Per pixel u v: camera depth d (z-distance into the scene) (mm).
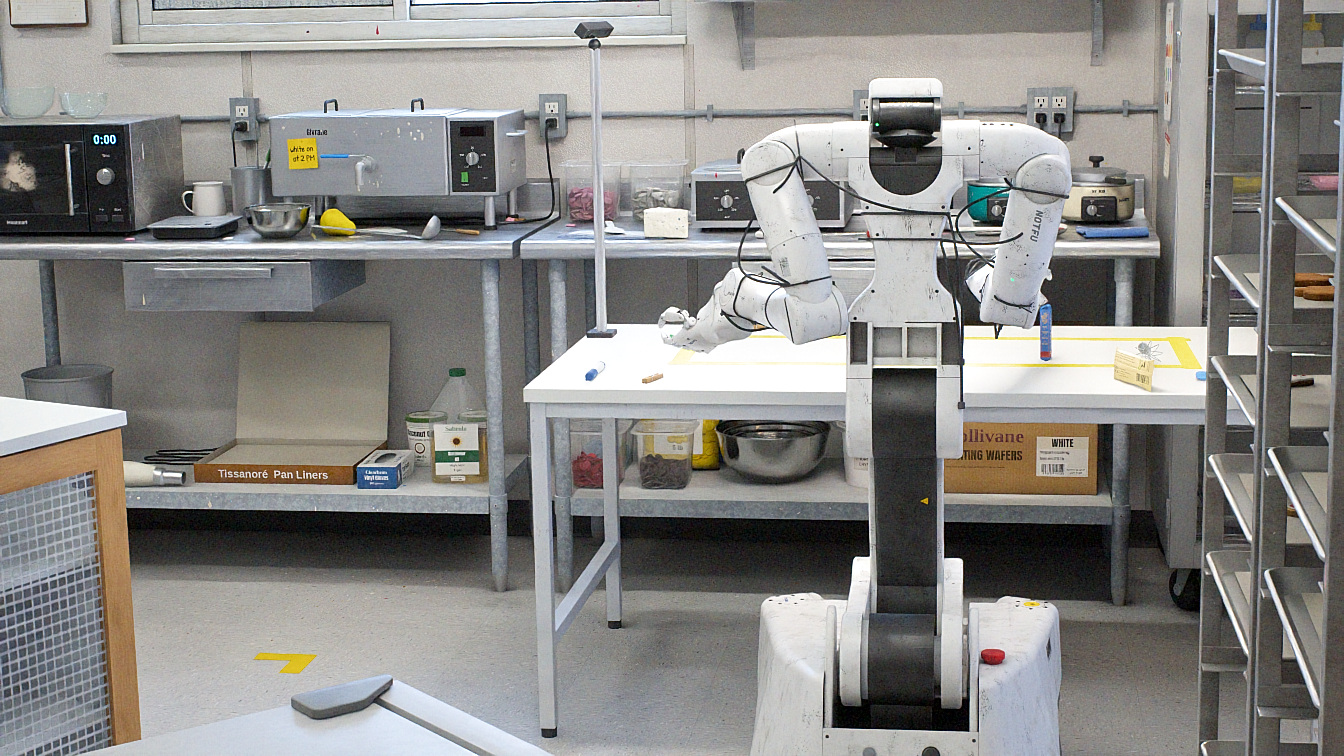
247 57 5947
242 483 5670
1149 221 5669
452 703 4668
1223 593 2629
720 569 5689
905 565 3890
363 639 5140
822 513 5349
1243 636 2492
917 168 3685
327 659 4992
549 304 5949
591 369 4397
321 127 5539
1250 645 2355
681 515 5403
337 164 5551
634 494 5461
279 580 5668
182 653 5059
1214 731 2877
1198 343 4667
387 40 5890
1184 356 4511
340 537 6099
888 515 3831
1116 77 5615
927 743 3557
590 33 4760
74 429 3219
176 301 5454
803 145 3706
